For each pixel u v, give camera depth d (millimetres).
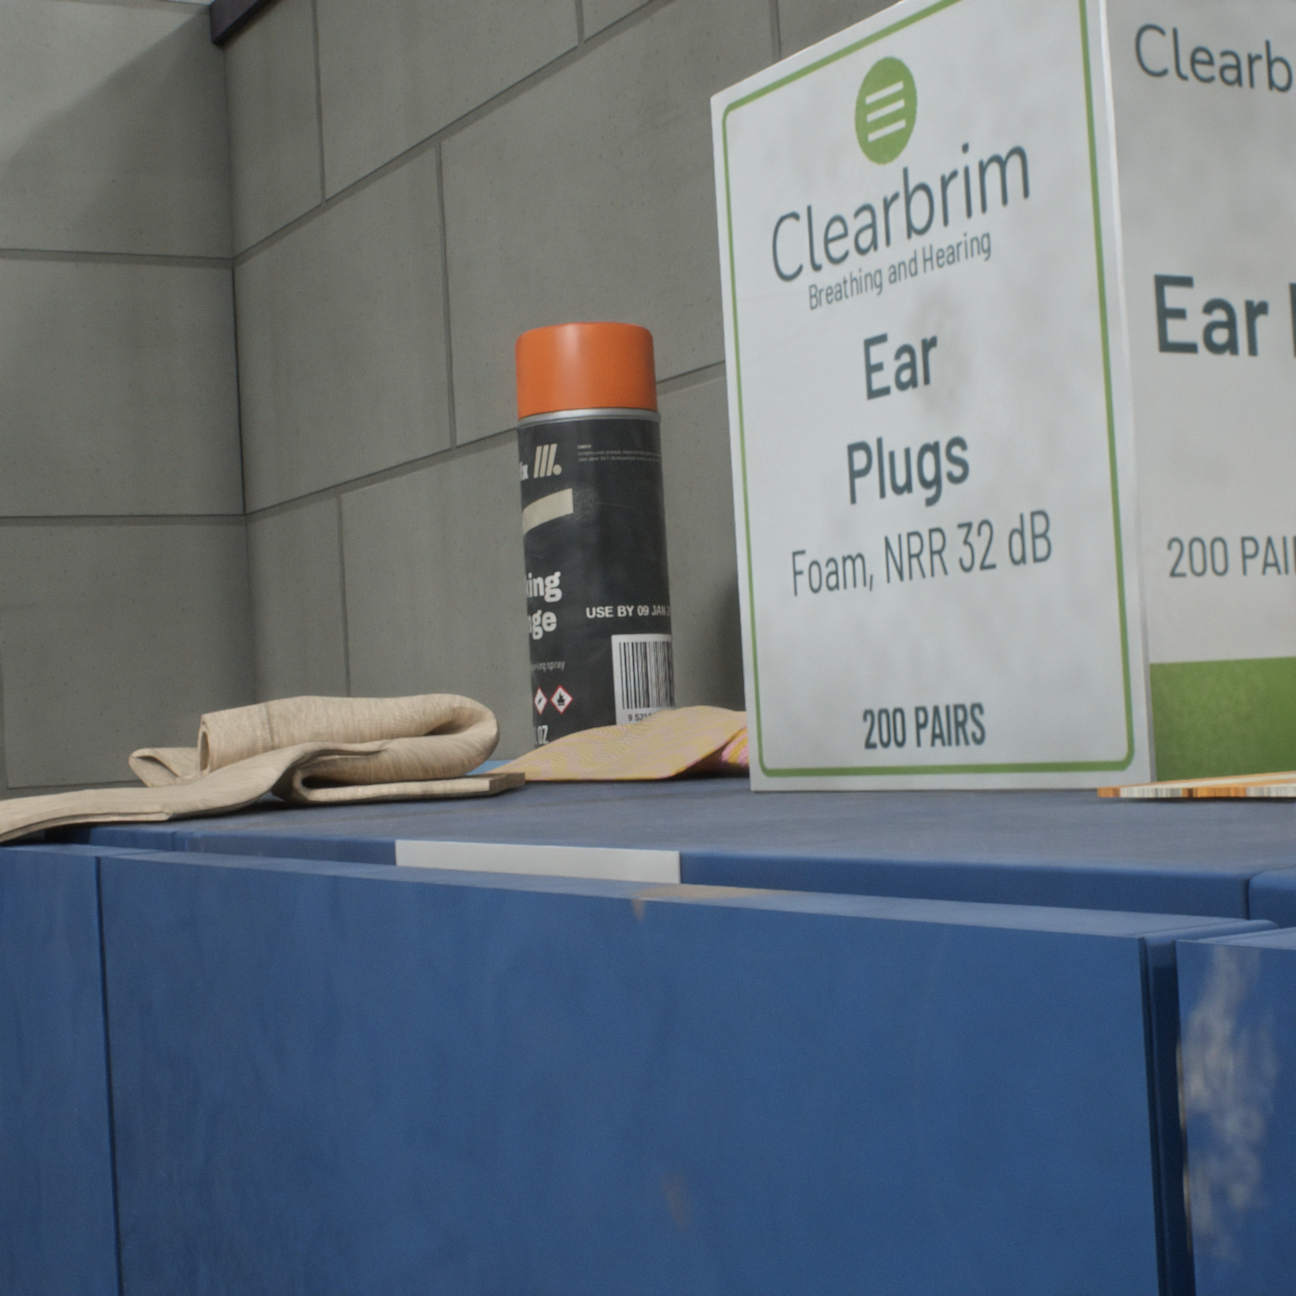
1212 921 266
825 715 636
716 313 1213
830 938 306
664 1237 348
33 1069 677
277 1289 499
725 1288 333
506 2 1417
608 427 1043
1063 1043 265
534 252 1394
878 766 616
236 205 1854
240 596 1853
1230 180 545
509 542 1438
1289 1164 234
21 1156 694
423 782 774
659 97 1257
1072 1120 264
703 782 832
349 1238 461
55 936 650
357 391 1645
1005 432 565
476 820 583
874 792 619
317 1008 472
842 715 629
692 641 1246
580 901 368
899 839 387
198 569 1838
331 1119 467
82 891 624
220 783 746
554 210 1370
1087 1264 262
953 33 577
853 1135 303
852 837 401
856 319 618
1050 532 552
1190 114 540
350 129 1641
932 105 586
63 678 1783
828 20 1113
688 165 1233
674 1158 345
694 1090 339
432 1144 423
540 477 1050
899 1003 293
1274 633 544
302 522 1748
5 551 1767
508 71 1417
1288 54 557
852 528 622
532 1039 385
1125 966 255
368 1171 451
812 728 642
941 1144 286
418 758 793
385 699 831
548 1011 380
